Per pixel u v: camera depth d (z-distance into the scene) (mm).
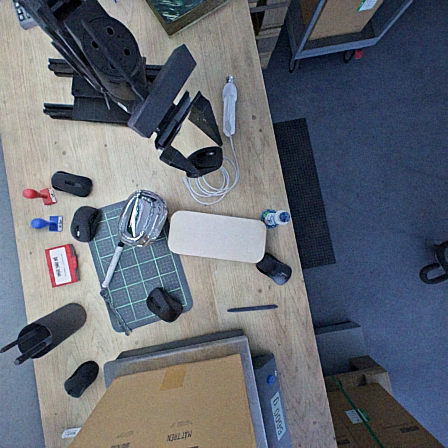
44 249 482
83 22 176
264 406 412
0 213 472
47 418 465
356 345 1207
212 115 312
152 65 469
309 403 466
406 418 866
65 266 464
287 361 470
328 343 1208
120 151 491
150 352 429
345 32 1165
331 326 1267
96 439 273
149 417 291
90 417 311
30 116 495
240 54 501
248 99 496
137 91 210
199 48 502
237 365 364
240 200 486
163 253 479
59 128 494
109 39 188
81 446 267
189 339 452
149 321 472
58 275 463
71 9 222
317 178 1338
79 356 471
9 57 502
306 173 1339
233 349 398
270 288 477
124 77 200
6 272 461
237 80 499
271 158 490
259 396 413
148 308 453
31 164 490
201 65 500
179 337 472
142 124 218
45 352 389
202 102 291
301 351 471
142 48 502
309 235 1322
